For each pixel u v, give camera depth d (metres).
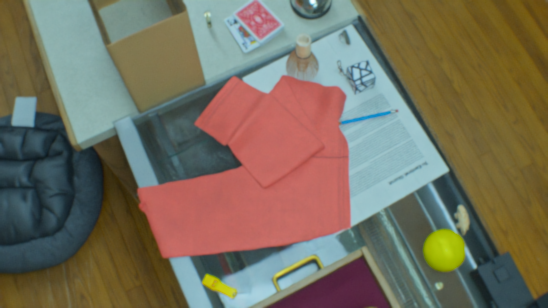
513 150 2.109
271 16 1.225
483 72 2.213
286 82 1.145
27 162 1.995
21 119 2.054
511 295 0.954
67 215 1.956
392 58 2.237
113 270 1.998
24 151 2.004
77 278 1.991
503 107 2.165
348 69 1.122
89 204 1.972
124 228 2.045
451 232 1.000
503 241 2.003
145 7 1.259
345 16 1.241
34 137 2.016
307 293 1.020
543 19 2.288
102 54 1.224
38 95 2.218
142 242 2.028
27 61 2.268
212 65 1.209
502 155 2.104
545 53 2.237
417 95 2.186
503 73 2.210
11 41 2.300
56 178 1.963
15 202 1.931
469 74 2.211
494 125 2.142
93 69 1.213
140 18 1.250
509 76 2.206
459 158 2.104
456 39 2.260
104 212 2.065
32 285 1.984
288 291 0.998
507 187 2.065
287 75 1.148
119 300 1.965
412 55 2.240
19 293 1.975
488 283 0.962
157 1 1.263
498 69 2.216
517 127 2.138
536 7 2.307
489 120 2.149
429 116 2.158
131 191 1.499
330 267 1.010
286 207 1.078
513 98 2.176
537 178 2.073
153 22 1.246
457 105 2.170
